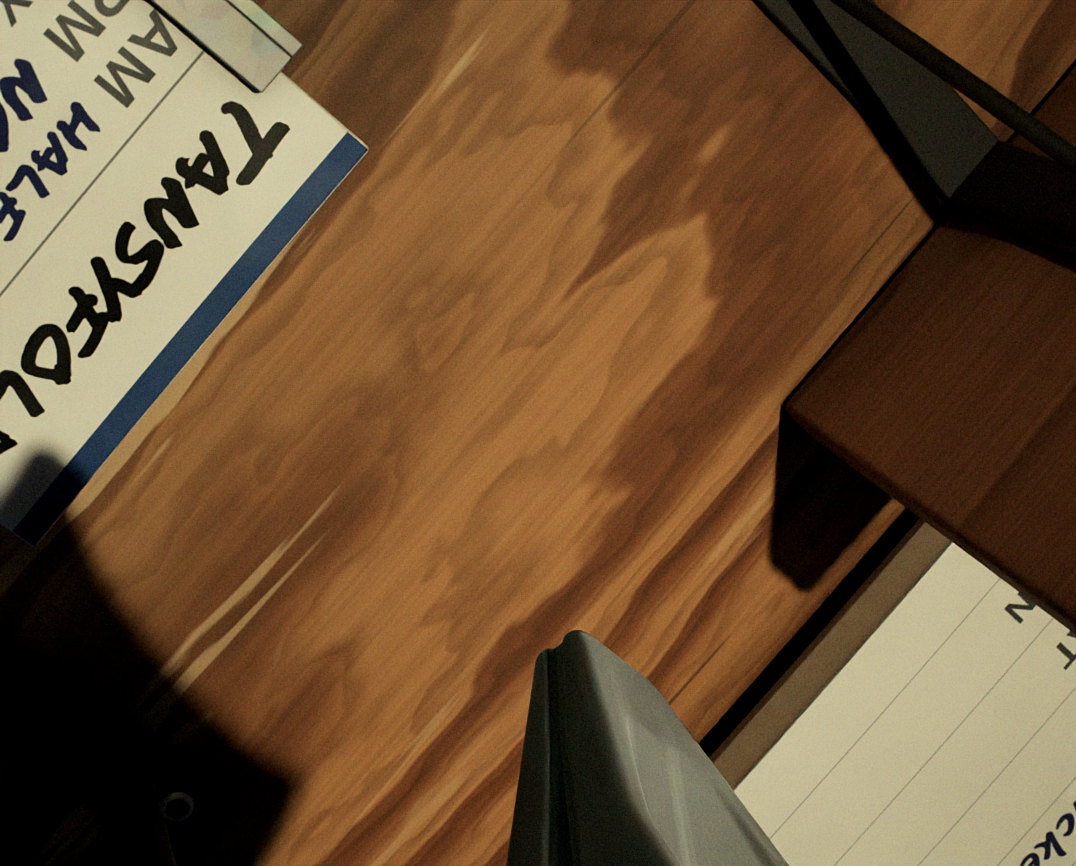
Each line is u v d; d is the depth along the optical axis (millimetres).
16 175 423
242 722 537
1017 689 597
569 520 547
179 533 512
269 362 505
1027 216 512
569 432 538
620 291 529
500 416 530
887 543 584
